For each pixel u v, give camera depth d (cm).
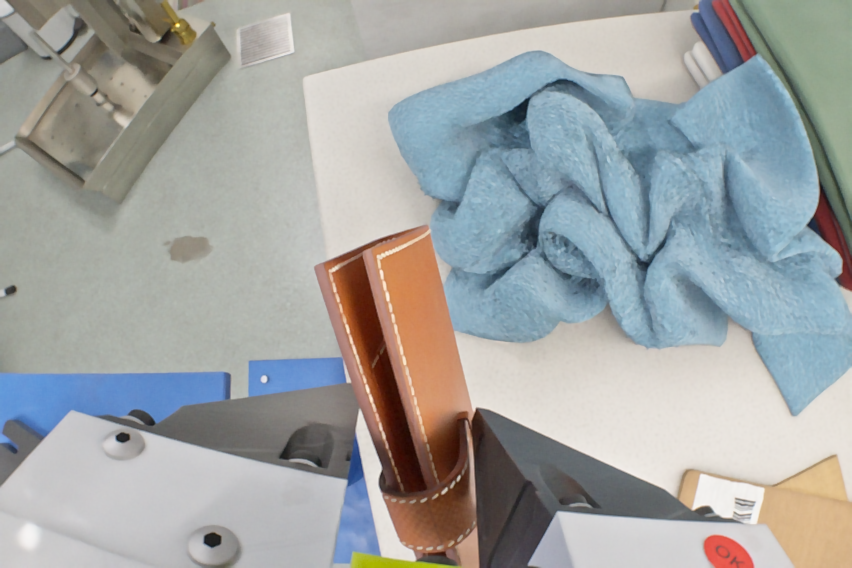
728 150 27.7
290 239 133.7
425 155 31.4
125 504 5.1
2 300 138.4
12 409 33.7
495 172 32.0
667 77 36.7
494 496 9.9
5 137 156.7
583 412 31.1
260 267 132.5
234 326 129.0
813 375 29.4
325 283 10.5
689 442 29.9
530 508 8.0
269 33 153.3
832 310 25.5
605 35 38.1
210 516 5.3
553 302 29.6
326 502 6.1
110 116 136.5
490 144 34.6
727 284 27.3
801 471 28.5
